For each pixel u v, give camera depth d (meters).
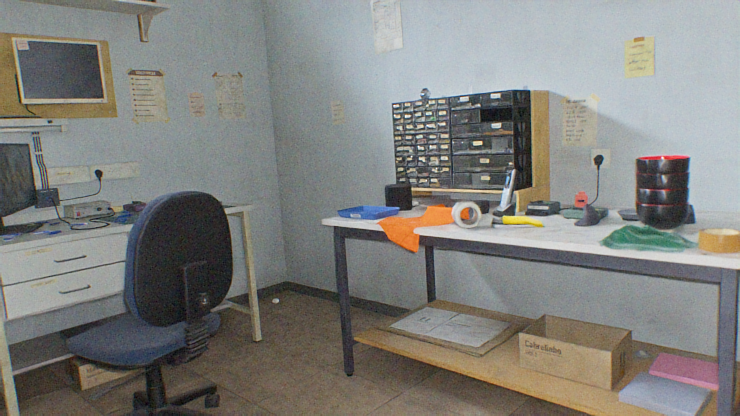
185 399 2.129
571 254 1.647
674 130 2.051
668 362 1.960
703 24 1.936
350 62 3.176
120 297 3.075
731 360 1.384
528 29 2.391
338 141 3.349
